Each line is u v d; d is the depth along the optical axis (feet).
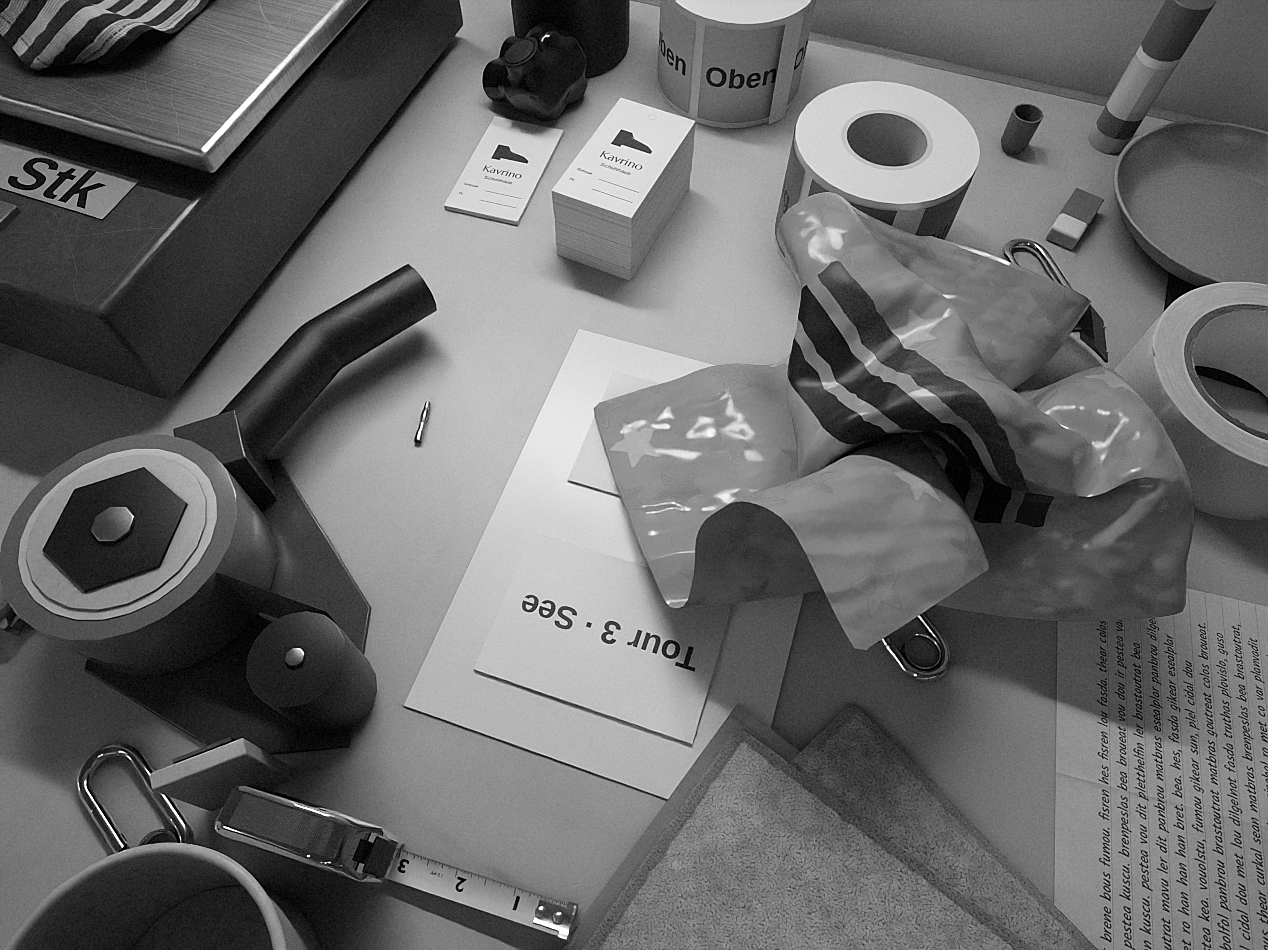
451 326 1.624
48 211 1.395
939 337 1.221
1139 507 1.130
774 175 1.833
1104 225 1.760
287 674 1.100
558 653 1.293
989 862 1.144
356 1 1.599
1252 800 1.196
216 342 1.604
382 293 1.474
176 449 1.278
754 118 1.894
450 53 2.044
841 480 1.113
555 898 1.135
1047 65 2.022
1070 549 1.185
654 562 1.319
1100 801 1.195
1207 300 1.431
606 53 1.963
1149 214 1.740
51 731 1.244
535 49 1.769
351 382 1.558
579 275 1.689
